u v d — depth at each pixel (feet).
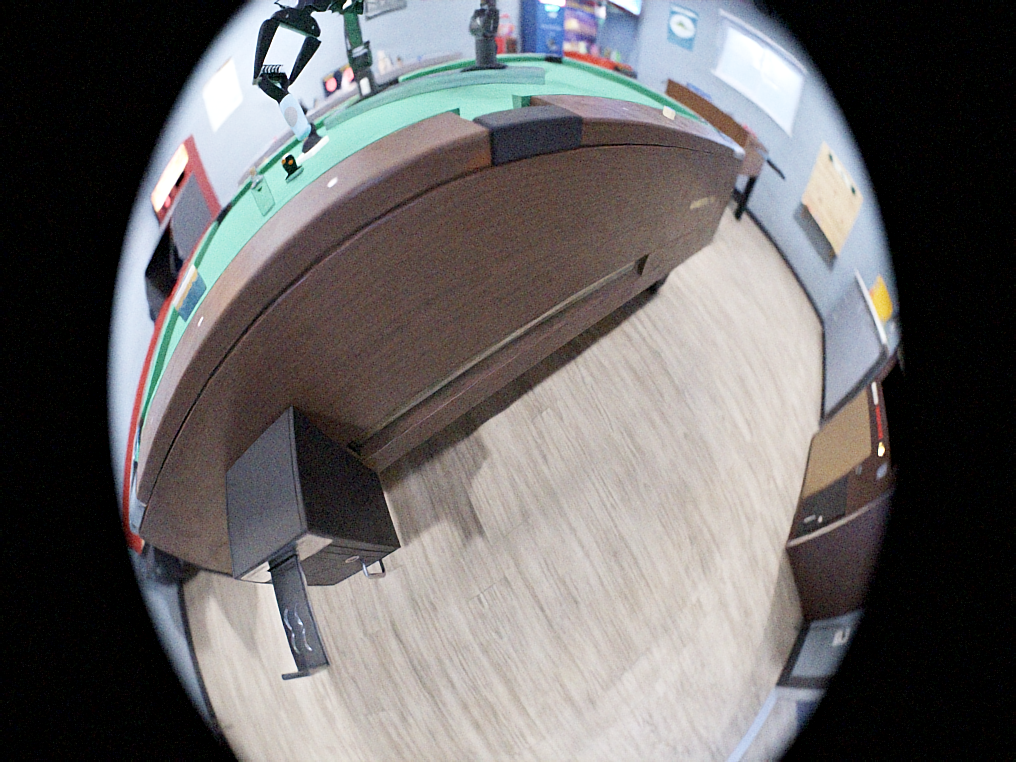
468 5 4.823
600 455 2.918
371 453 1.573
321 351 0.869
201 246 1.213
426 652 2.060
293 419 0.871
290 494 0.739
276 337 0.679
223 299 0.476
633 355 3.454
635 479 2.778
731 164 1.647
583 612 2.230
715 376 3.295
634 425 3.046
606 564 2.423
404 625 2.172
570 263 1.471
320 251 0.635
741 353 3.479
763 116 3.203
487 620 2.238
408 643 2.087
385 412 1.381
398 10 3.881
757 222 5.959
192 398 0.437
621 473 2.819
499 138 0.734
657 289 3.836
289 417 0.872
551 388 3.275
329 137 1.618
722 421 2.988
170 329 0.727
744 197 5.146
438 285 1.056
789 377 3.246
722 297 4.041
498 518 2.680
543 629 2.183
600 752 1.412
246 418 0.729
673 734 1.291
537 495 2.769
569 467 2.880
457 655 2.066
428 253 0.921
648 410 3.117
